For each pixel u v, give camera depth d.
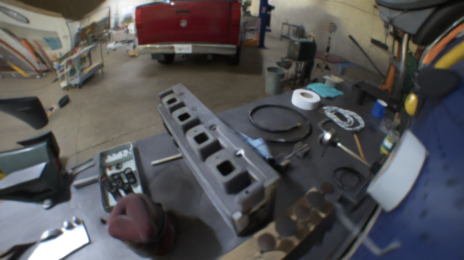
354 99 1.097
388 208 0.183
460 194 0.077
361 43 5.521
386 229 0.157
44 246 0.292
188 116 0.541
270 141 0.743
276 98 1.079
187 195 0.532
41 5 6.454
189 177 0.587
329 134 0.475
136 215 0.305
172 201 0.510
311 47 3.098
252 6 9.286
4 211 0.363
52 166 0.420
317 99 0.987
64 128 2.091
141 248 0.297
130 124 2.272
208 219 0.474
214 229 0.452
